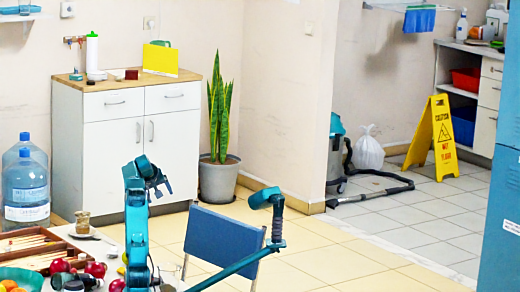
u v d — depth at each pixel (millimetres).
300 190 6823
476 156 8023
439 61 8144
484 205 7122
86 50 6438
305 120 6674
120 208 6423
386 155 8138
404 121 8158
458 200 7200
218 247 4228
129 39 6584
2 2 6036
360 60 7718
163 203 6592
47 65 6319
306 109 6649
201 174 6904
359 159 7683
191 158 6612
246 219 6672
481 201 7201
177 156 6548
